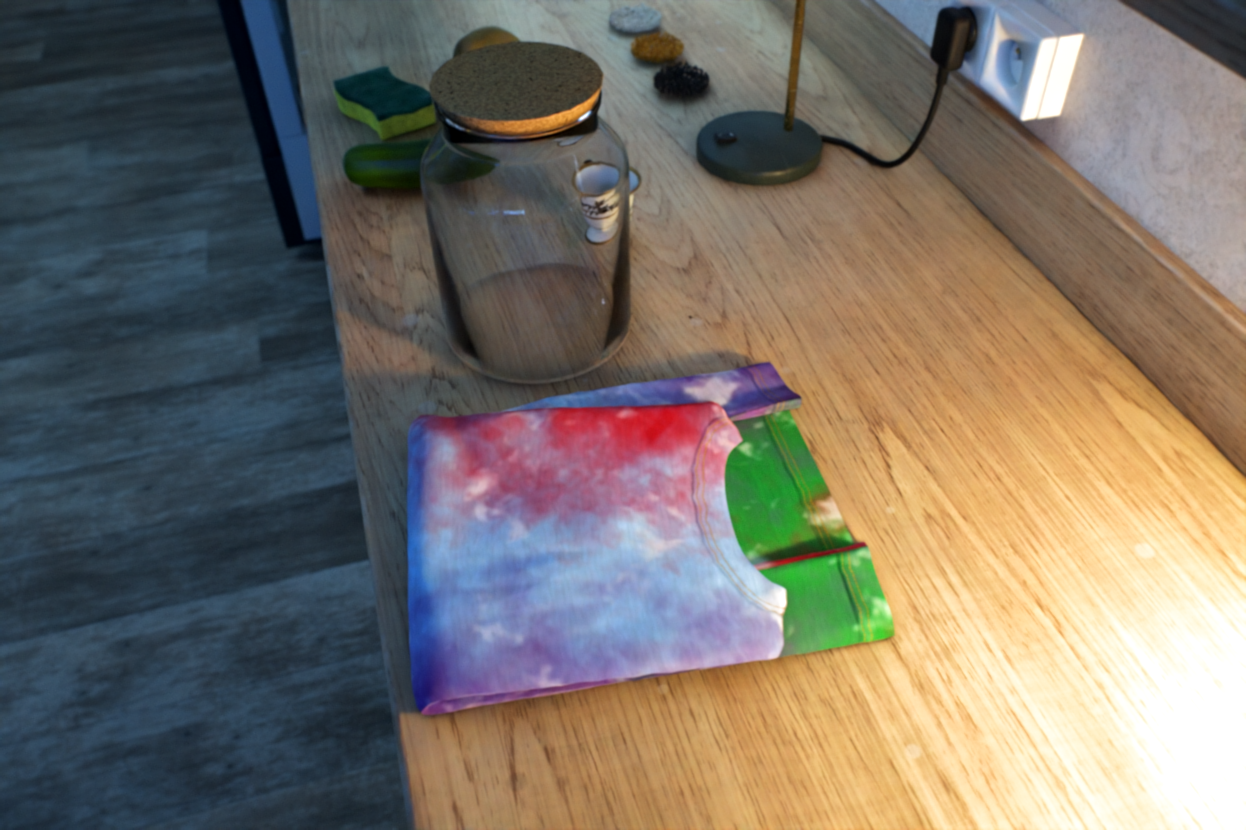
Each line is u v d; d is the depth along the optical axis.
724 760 0.569
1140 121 0.761
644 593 0.628
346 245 0.935
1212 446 0.733
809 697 0.596
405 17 1.293
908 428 0.752
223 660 1.697
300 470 2.004
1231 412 0.710
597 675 0.587
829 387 0.785
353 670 1.679
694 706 0.593
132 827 1.497
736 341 0.827
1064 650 0.615
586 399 0.761
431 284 0.890
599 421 0.730
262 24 2.109
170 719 1.621
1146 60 0.743
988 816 0.543
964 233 0.929
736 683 0.603
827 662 0.612
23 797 1.533
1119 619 0.630
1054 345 0.815
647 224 0.949
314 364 2.230
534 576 0.637
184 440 2.070
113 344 2.292
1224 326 0.701
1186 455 0.727
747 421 0.754
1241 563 0.659
